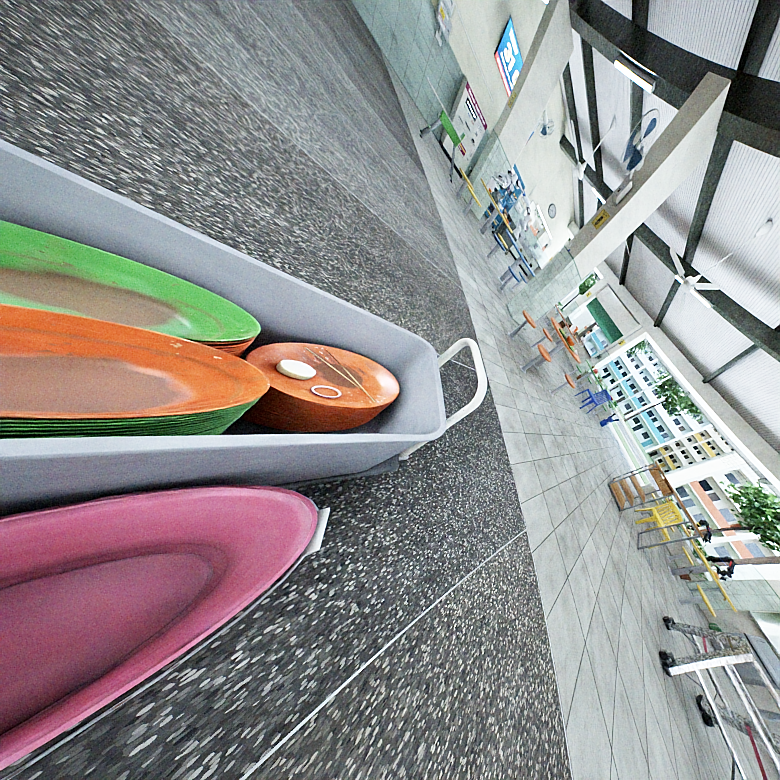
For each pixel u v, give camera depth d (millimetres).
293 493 442
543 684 896
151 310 432
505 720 755
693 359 5124
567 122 6645
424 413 623
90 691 368
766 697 3866
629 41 3271
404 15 5116
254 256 843
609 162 5313
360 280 1131
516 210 7539
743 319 3331
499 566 930
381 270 1303
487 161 4772
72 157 720
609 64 4220
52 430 312
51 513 349
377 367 655
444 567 757
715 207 3247
